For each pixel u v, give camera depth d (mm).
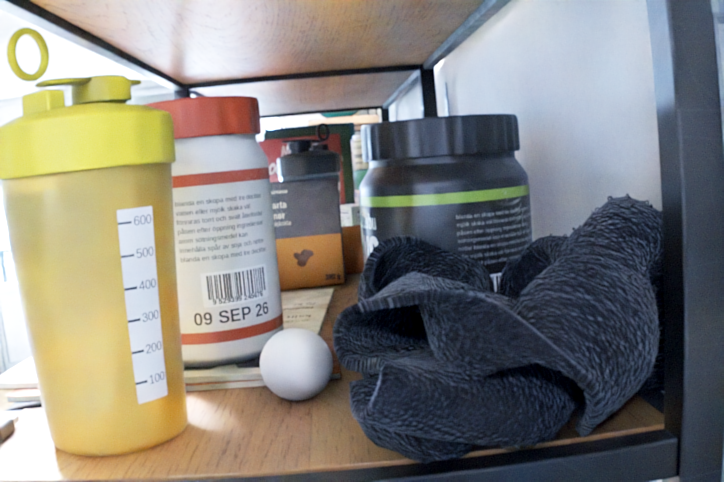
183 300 447
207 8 567
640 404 350
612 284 294
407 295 296
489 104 802
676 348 305
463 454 307
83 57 4488
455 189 445
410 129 449
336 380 442
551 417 304
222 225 447
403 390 281
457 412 288
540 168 630
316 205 776
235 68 934
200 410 400
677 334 303
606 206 324
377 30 747
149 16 569
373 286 401
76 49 4183
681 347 300
